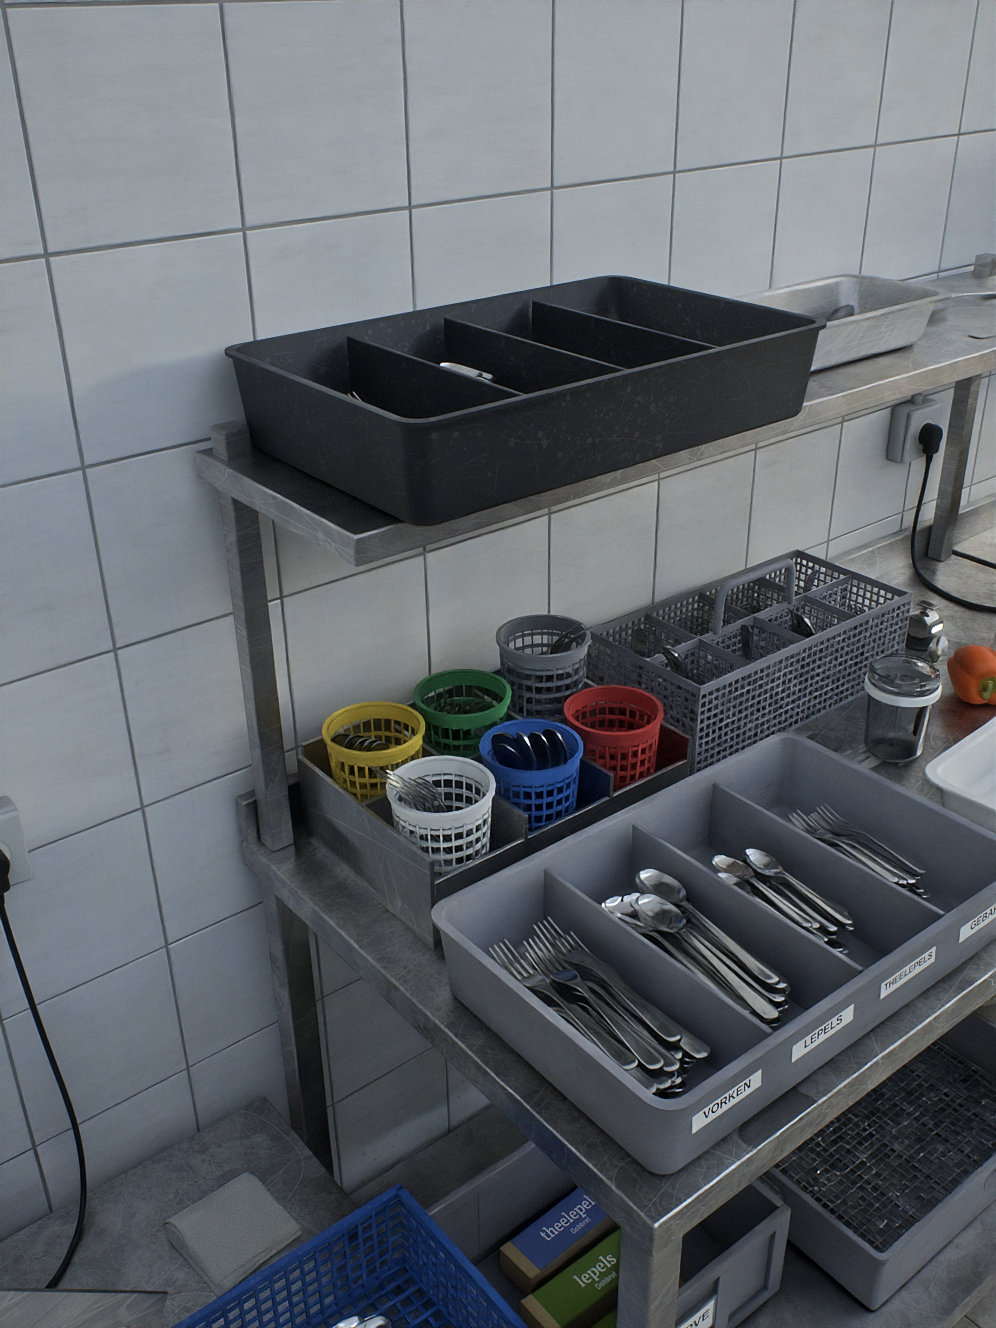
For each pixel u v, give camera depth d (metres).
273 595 1.444
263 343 1.290
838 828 1.502
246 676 1.402
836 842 1.409
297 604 1.469
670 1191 1.076
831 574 1.893
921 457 2.097
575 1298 1.677
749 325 1.408
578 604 1.768
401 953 1.344
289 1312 1.421
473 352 1.383
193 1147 1.625
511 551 1.650
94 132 1.140
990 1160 1.804
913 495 2.197
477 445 1.099
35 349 1.178
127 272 1.205
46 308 1.170
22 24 1.072
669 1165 1.078
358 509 1.152
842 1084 1.178
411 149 1.345
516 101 1.404
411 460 1.073
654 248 1.612
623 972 1.259
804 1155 1.928
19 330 1.163
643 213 1.579
